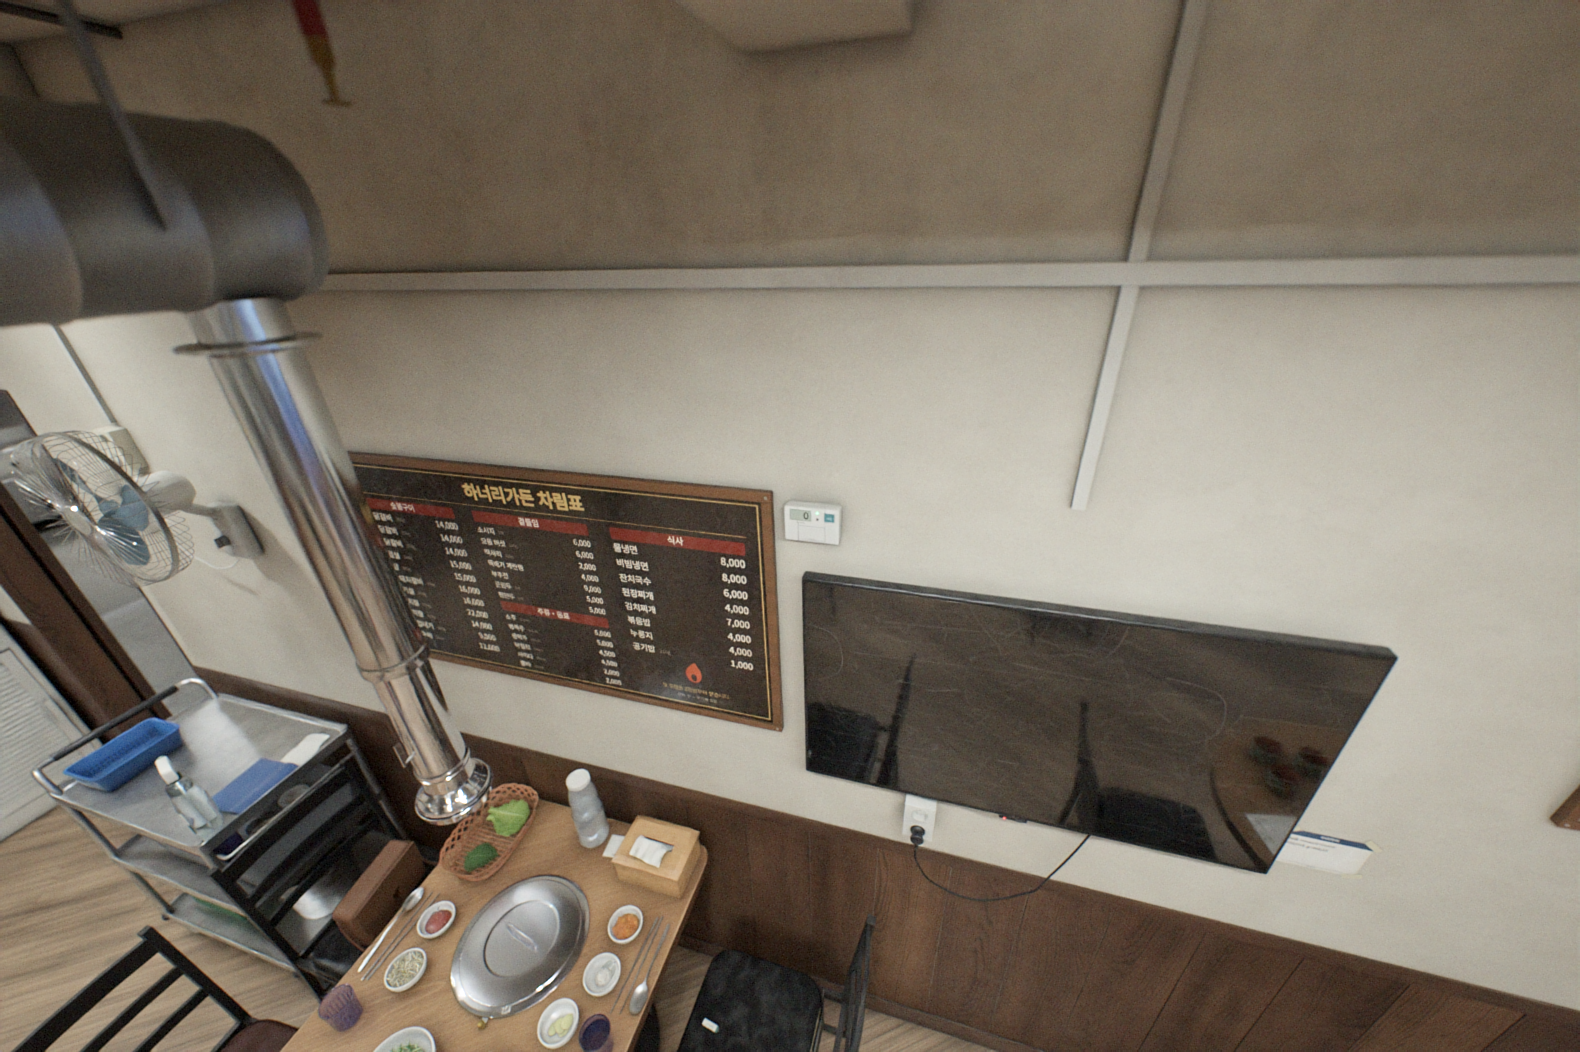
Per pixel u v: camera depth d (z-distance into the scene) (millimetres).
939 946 1684
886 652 1141
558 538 1343
